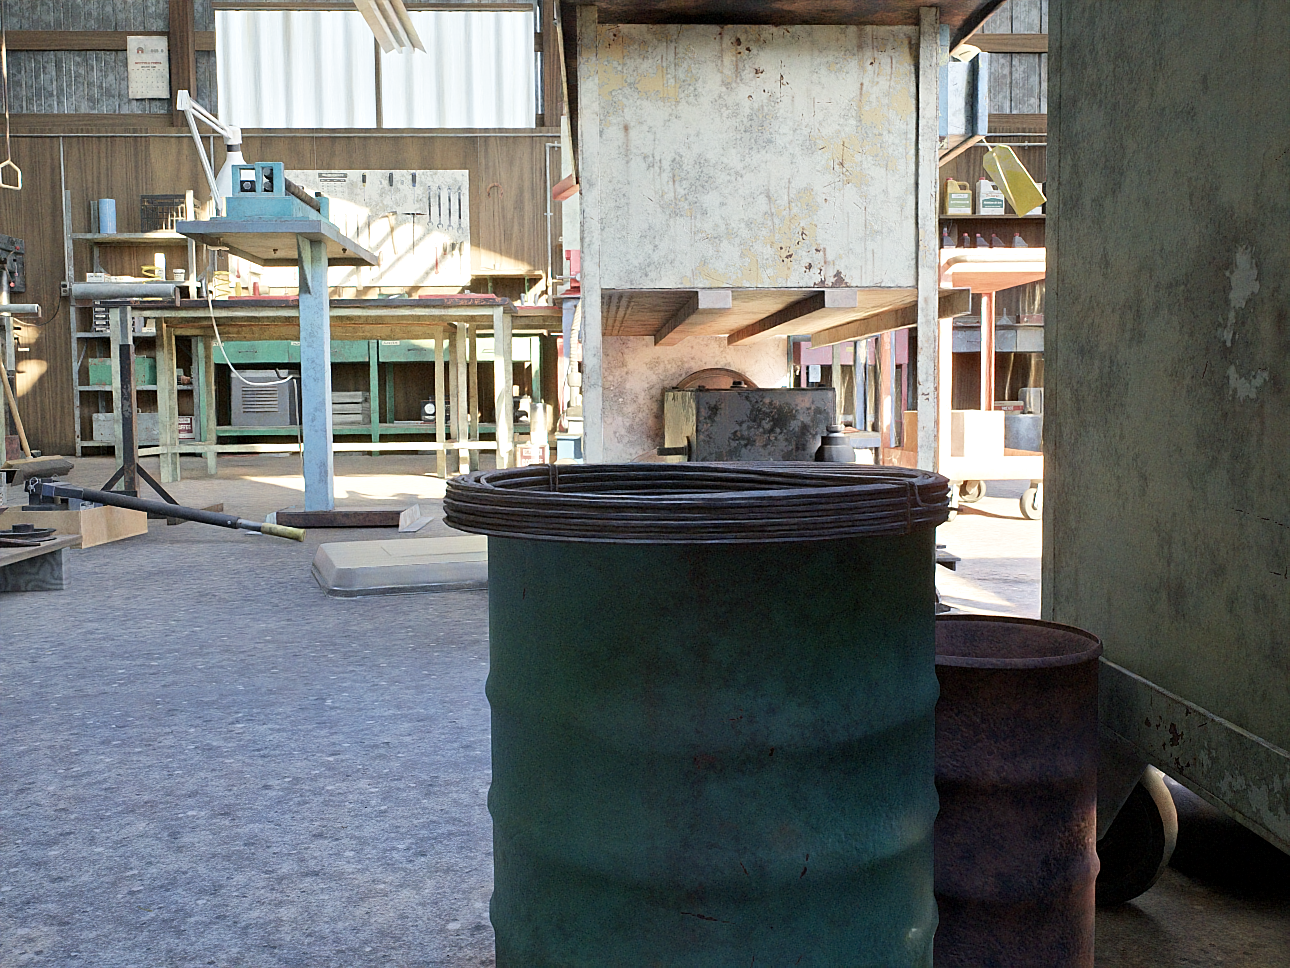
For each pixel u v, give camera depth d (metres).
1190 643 0.726
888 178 1.787
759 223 1.783
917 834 0.635
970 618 0.890
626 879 0.596
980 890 0.750
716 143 1.772
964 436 4.086
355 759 1.333
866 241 1.792
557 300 5.560
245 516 4.157
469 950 0.868
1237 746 0.651
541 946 0.631
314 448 3.725
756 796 0.585
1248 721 0.662
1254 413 0.652
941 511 0.625
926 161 1.782
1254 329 0.651
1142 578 0.788
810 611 0.586
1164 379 0.754
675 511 0.549
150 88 9.051
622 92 1.761
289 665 1.809
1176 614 0.743
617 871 0.596
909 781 0.632
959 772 0.749
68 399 9.032
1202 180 0.704
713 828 0.586
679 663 0.582
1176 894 0.953
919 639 0.637
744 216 1.781
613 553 0.588
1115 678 0.804
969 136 1.853
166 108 9.107
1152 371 0.770
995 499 4.526
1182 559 0.734
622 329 2.789
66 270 8.949
